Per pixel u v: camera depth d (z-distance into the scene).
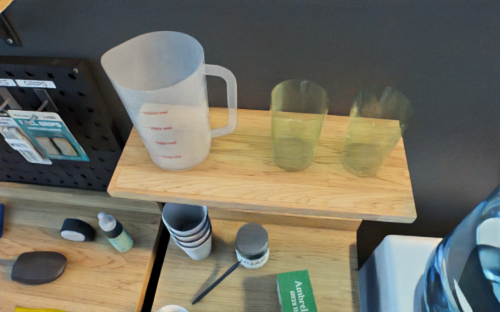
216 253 0.808
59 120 0.555
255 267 0.768
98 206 0.877
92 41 0.494
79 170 0.762
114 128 0.643
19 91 0.568
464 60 0.453
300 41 0.460
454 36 0.426
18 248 0.814
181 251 0.811
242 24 0.449
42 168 0.774
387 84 0.502
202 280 0.769
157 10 0.443
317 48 0.466
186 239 0.667
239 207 0.479
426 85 0.495
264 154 0.518
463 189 0.699
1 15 0.467
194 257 0.772
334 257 0.798
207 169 0.502
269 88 0.535
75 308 0.731
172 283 0.765
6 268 0.784
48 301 0.739
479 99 0.503
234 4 0.426
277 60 0.490
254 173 0.497
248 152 0.520
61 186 0.880
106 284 0.763
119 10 0.448
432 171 0.660
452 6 0.395
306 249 0.811
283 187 0.483
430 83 0.491
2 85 0.560
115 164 0.725
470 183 0.679
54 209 0.880
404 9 0.406
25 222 0.857
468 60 0.452
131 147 0.529
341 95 0.530
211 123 0.556
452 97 0.507
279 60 0.490
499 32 0.413
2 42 0.510
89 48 0.505
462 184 0.685
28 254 0.765
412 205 0.463
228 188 0.483
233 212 0.818
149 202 0.825
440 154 0.617
